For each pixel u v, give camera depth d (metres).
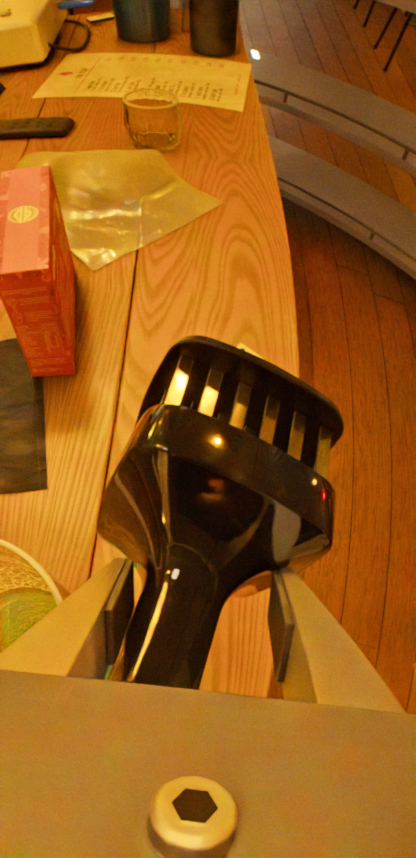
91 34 0.278
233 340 0.305
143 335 0.325
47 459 0.354
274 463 0.096
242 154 0.268
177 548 0.113
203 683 0.331
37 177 0.215
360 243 0.954
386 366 1.015
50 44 0.272
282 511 0.097
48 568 0.358
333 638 0.082
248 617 0.319
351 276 0.997
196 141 0.280
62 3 0.224
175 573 0.115
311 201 0.849
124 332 0.330
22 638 0.097
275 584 0.109
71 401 0.346
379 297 0.977
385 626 1.098
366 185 0.756
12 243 0.223
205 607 0.114
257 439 0.097
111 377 0.336
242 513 0.101
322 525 0.096
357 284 0.996
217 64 0.239
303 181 0.839
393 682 1.098
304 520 0.096
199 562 0.113
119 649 0.120
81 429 0.345
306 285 1.059
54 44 0.298
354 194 0.785
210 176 0.285
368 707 0.064
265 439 0.105
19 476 0.360
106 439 0.340
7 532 0.366
